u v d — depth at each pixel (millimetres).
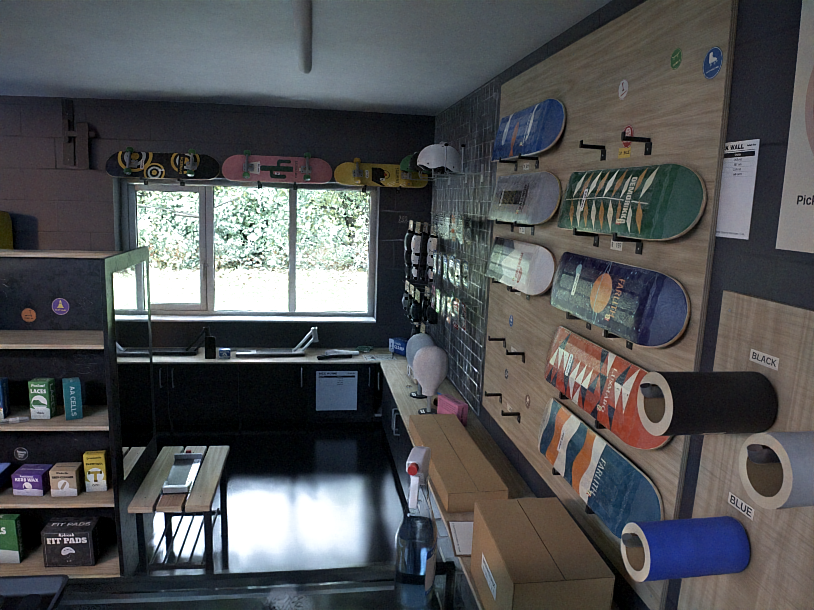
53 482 2281
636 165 1651
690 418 1089
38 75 3317
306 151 4418
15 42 2559
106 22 2251
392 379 3927
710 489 1319
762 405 1112
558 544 1617
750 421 1116
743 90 1249
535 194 2271
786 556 1089
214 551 2765
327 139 4428
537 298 2386
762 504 848
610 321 1661
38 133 4089
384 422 4204
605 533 1797
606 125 1824
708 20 1332
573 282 1929
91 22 2251
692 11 1391
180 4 2025
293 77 3264
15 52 2750
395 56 2705
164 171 4198
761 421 1120
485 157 3076
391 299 4719
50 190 4168
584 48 1972
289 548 2824
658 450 1529
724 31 1279
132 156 4185
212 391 4215
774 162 1163
